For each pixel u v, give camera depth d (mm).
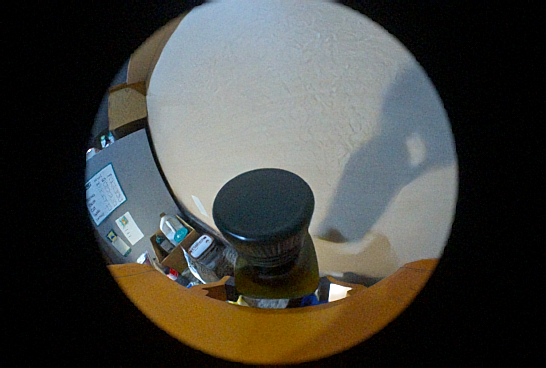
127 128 344
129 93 207
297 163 167
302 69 98
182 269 381
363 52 50
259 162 197
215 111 183
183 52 124
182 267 386
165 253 472
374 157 111
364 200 142
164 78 196
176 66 155
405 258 126
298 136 147
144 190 473
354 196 148
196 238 514
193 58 131
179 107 224
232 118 176
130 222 338
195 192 415
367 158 116
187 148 290
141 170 450
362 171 127
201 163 286
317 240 232
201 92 173
